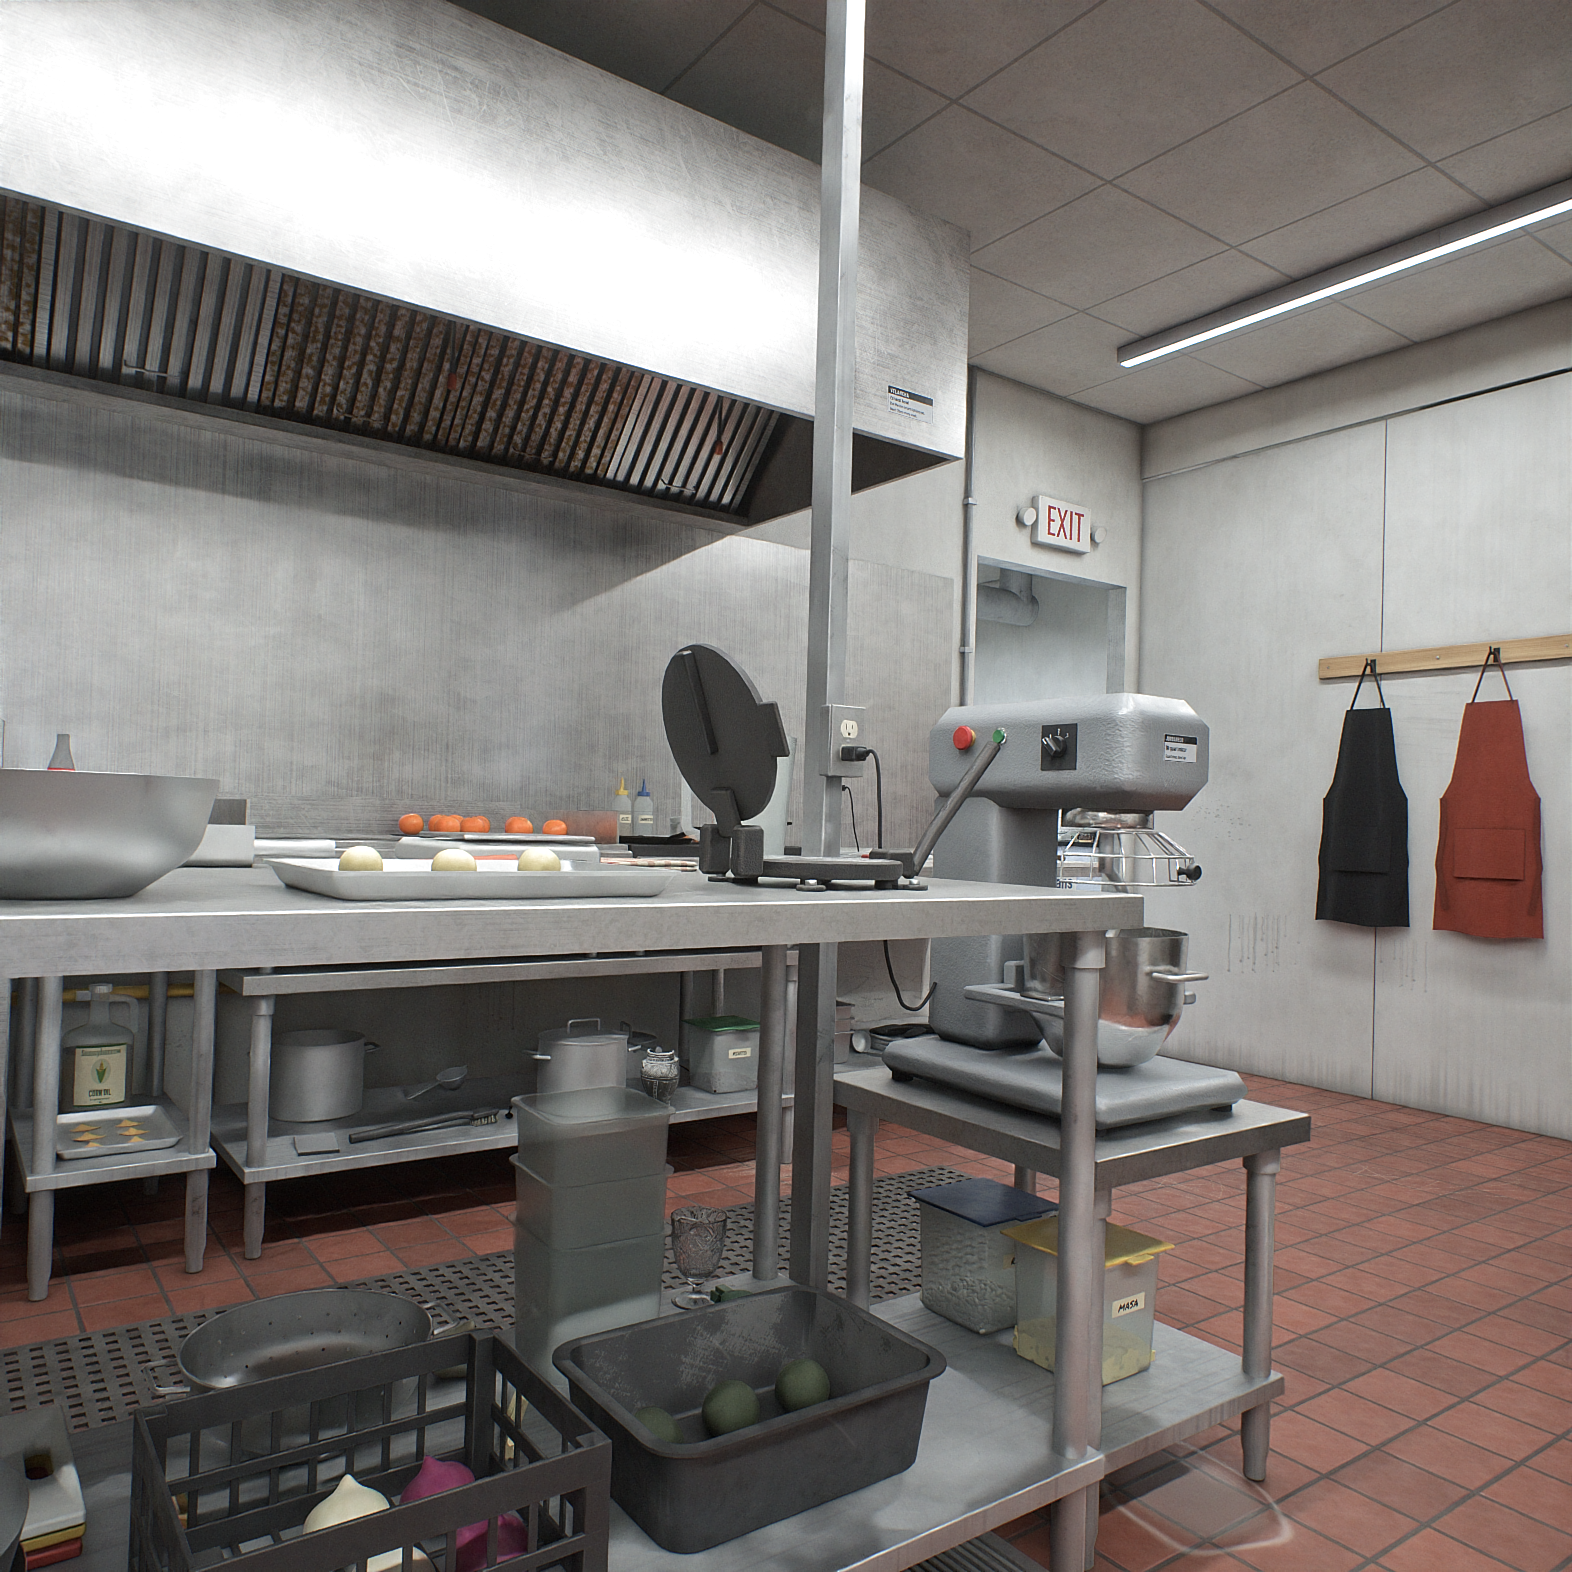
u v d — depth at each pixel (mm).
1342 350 4533
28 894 867
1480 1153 3770
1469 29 2723
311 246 2215
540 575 3718
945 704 4734
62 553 2967
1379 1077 4487
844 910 1158
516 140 2452
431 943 919
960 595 4786
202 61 2106
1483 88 2935
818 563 1987
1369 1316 2453
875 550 4523
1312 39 2773
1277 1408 2046
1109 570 5325
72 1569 1150
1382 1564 1614
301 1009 3308
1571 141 3144
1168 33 2768
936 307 3142
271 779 3257
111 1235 2698
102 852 861
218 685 3178
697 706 1305
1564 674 4025
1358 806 4523
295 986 2594
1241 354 4599
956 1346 1886
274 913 852
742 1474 1224
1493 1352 2298
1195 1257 2766
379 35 2287
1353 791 4540
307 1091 2965
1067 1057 1426
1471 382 4284
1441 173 3313
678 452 3777
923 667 4664
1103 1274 1588
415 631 3488
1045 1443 1441
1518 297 4050
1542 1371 2221
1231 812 5034
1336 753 4668
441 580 3533
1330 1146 3800
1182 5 2673
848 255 1979
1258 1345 1810
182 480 3125
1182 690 5252
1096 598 10104
